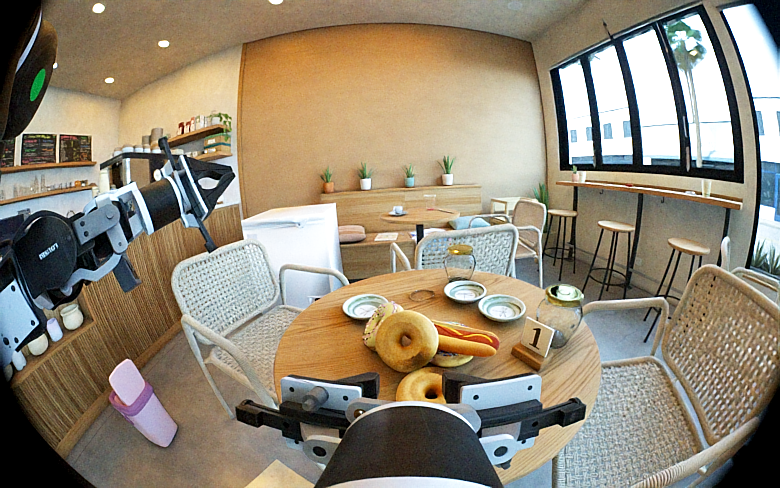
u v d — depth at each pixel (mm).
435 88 2488
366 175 2520
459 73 2472
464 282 547
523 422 73
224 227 2176
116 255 122
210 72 2128
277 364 310
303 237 1373
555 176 2652
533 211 1646
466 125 2602
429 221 1477
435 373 255
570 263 2247
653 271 1243
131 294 855
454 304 488
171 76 2020
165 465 268
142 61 1411
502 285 548
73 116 928
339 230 2212
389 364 276
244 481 384
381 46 2330
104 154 1764
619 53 1227
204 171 248
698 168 758
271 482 226
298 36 2194
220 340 441
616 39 1179
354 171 2588
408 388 236
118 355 593
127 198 158
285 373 292
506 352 316
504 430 69
